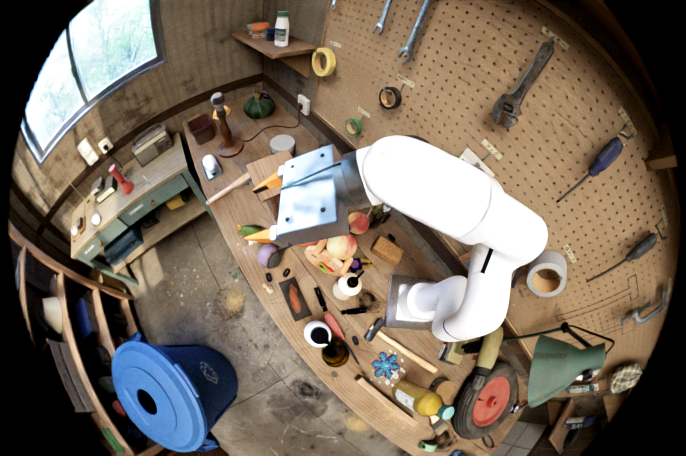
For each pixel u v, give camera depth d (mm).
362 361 566
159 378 409
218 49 752
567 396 244
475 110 355
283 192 290
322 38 543
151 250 1268
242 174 825
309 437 863
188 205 1208
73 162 397
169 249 1324
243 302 1294
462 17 237
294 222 257
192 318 1133
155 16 330
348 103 655
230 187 747
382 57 450
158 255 1271
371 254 759
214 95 611
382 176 186
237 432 761
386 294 694
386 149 182
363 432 936
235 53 845
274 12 662
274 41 630
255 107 951
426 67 382
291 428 884
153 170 805
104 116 470
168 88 713
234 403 896
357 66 530
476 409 445
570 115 185
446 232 194
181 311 1131
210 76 858
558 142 233
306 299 639
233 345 1125
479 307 240
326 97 724
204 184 766
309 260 677
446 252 693
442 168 171
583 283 252
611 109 93
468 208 172
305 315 602
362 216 748
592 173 170
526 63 205
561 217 283
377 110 580
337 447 839
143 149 731
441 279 757
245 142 918
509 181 369
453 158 174
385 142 186
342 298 629
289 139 869
